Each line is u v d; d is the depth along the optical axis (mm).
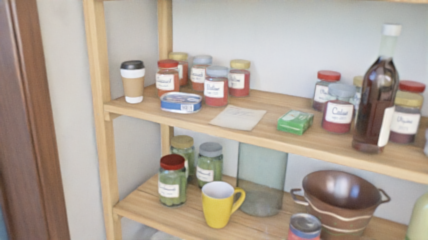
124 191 1241
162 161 1059
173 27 1207
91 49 922
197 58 1057
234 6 1086
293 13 1012
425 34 883
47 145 893
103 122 987
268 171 1211
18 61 792
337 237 926
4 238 1031
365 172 1059
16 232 1030
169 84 994
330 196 1059
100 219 1153
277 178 1204
